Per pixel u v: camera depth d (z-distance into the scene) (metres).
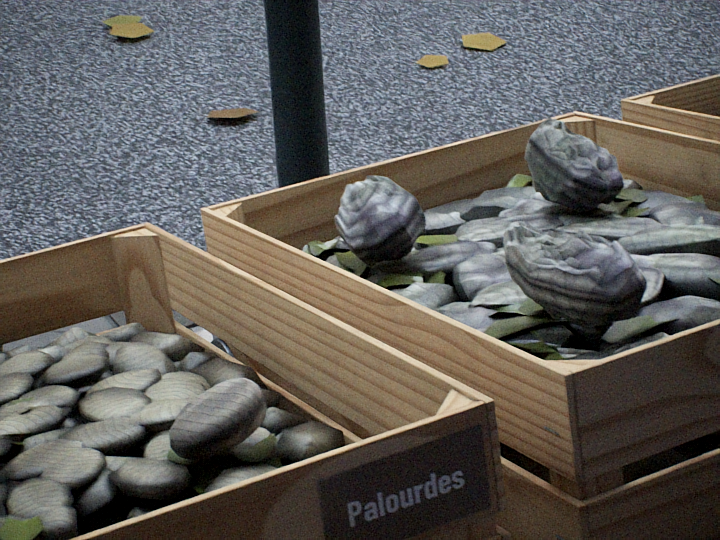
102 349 0.850
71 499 0.667
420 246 0.978
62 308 0.936
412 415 0.688
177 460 0.682
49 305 0.932
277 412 0.752
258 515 0.588
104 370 0.809
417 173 1.029
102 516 0.679
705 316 0.771
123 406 0.749
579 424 0.649
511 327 0.780
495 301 0.815
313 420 0.791
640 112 1.079
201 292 0.890
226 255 0.947
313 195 0.997
